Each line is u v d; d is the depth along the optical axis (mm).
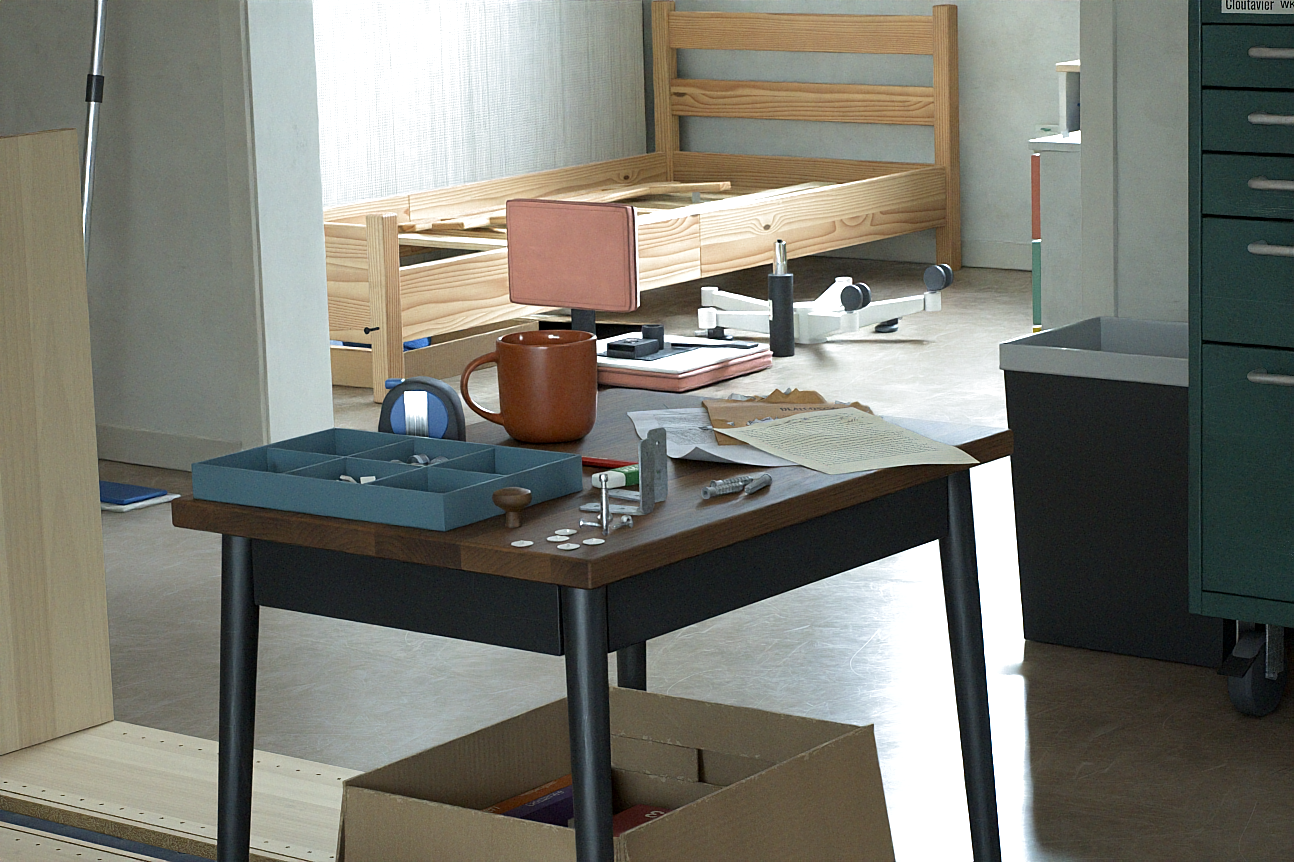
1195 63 3891
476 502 2641
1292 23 3807
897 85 7852
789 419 2983
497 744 3032
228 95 5518
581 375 2944
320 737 4062
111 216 5758
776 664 4336
